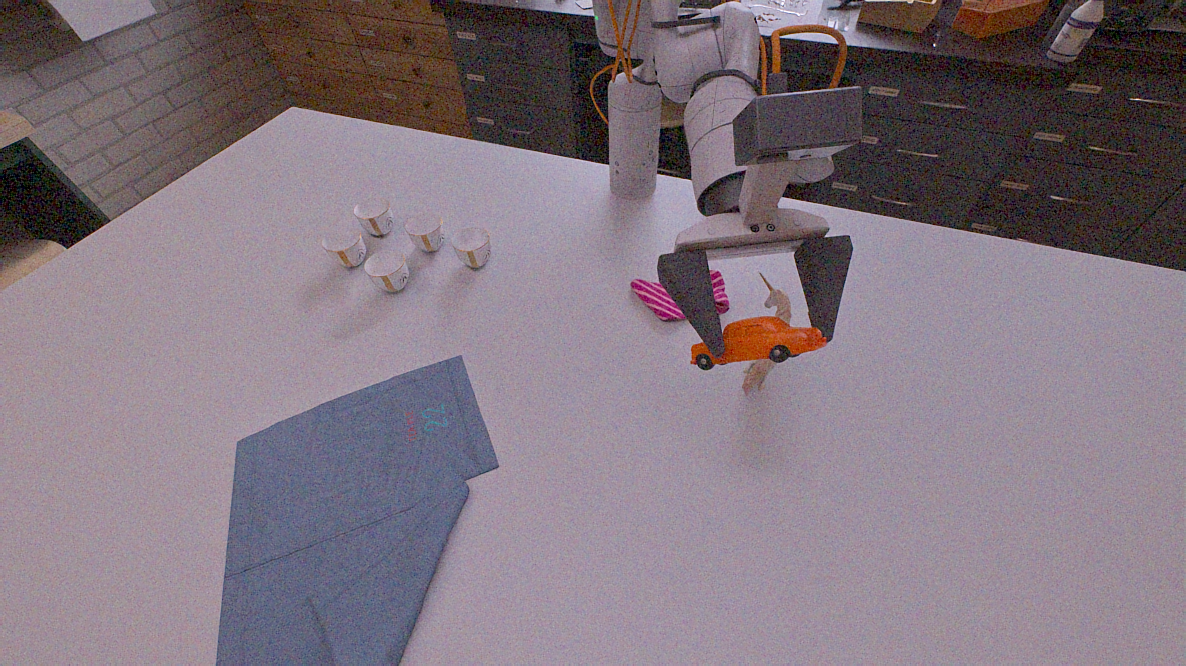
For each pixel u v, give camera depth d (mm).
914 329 720
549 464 604
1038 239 1625
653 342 719
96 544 559
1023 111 1243
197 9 2045
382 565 528
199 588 526
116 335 760
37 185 1390
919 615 490
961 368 675
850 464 592
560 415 647
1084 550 524
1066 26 1119
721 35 456
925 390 654
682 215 905
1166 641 471
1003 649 471
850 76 1354
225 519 573
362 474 600
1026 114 1245
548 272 820
